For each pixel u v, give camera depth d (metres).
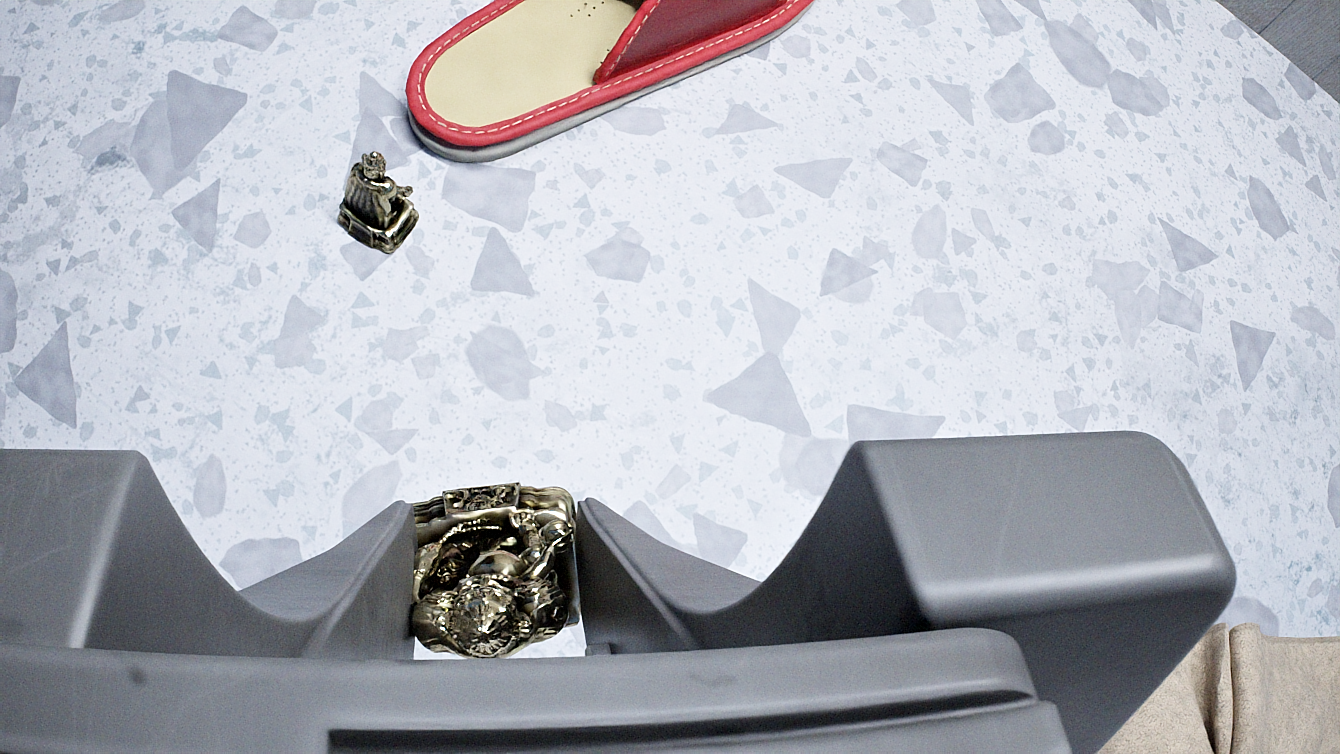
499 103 0.449
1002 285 0.488
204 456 0.395
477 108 0.446
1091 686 0.051
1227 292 0.518
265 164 0.438
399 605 0.131
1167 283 0.510
